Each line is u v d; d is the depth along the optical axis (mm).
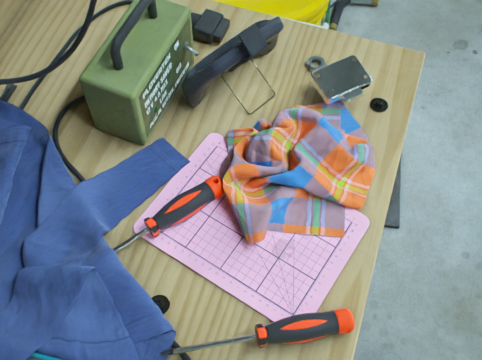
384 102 836
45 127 792
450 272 1680
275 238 733
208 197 734
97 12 905
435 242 1723
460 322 1612
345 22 2127
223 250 724
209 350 670
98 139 803
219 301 697
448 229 1743
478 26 2122
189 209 722
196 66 786
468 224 1752
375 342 1583
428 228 1744
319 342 675
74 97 836
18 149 773
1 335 650
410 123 1922
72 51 616
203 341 674
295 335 648
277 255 722
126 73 722
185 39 795
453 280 1668
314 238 733
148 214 747
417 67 868
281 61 871
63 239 721
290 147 781
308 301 695
